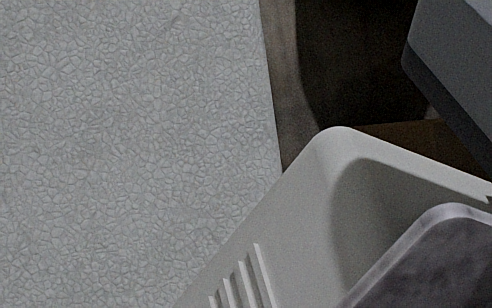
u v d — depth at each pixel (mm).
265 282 88
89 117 375
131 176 379
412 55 71
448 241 59
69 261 372
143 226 380
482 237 59
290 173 90
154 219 381
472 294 62
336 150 87
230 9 390
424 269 60
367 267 79
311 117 959
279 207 90
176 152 384
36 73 369
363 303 61
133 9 380
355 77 972
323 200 86
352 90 971
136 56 380
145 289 380
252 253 90
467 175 95
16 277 367
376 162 88
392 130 872
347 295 62
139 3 380
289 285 86
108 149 376
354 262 80
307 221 86
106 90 377
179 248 383
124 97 378
